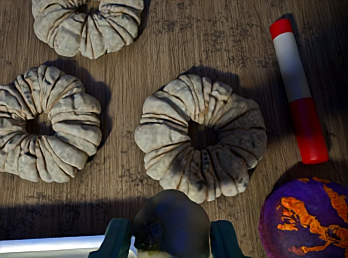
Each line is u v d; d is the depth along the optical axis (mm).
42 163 256
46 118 292
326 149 246
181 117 255
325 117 270
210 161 247
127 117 285
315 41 290
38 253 234
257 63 289
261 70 287
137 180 268
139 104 288
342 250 207
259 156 249
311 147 246
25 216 268
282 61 273
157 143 254
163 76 294
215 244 149
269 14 302
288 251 217
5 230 266
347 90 274
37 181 266
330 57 284
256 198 256
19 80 280
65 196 270
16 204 272
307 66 284
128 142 279
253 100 258
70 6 308
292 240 216
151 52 302
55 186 273
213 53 296
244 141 246
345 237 207
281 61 274
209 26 304
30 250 226
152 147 256
